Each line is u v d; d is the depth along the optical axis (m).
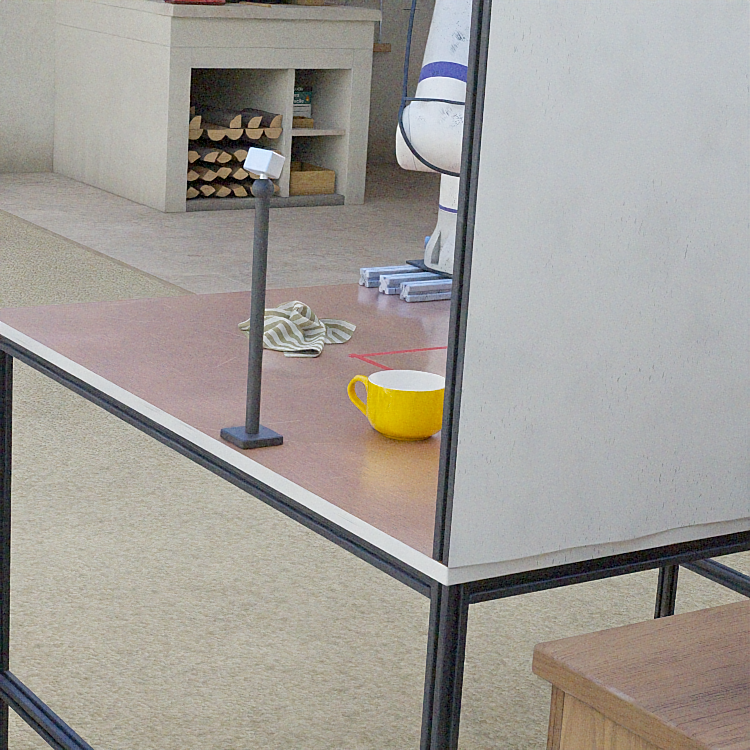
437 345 2.943
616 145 1.932
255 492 2.304
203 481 4.909
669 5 1.924
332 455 2.322
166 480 4.898
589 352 1.982
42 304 6.867
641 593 4.288
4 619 3.105
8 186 9.499
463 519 1.943
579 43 1.874
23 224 8.460
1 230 8.281
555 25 1.850
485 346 1.901
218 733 3.436
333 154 9.604
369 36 9.392
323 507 2.151
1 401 3.014
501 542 1.974
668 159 1.975
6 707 3.148
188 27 8.826
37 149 9.993
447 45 2.831
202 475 4.959
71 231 8.362
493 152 1.847
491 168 1.851
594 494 2.035
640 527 2.083
